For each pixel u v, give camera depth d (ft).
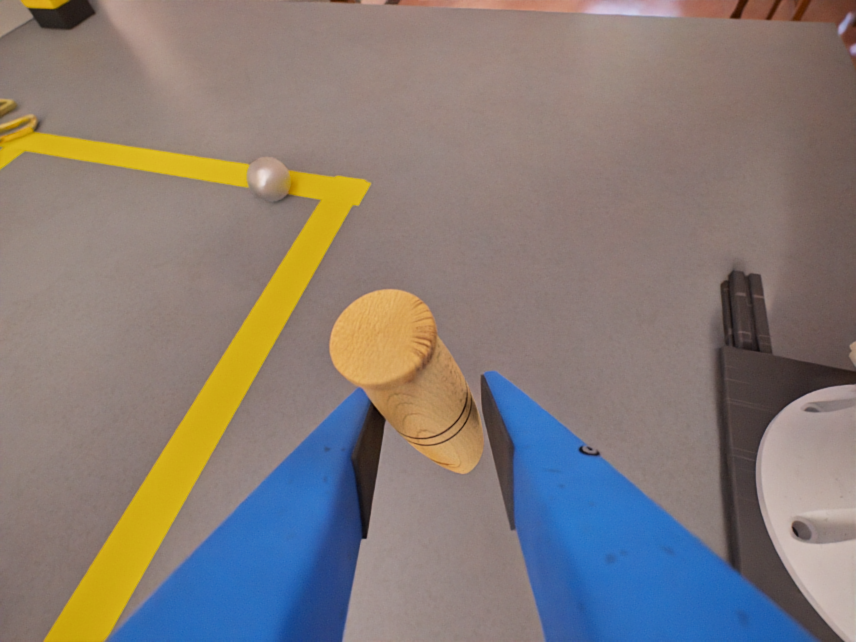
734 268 1.138
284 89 1.847
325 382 1.044
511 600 0.770
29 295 1.284
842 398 0.762
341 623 0.222
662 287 1.122
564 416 0.951
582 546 0.177
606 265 1.177
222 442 0.979
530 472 0.239
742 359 0.901
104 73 2.066
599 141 1.480
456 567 0.805
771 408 0.839
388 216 1.354
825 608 0.647
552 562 0.189
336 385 1.037
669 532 0.180
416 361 0.275
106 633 0.790
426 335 0.283
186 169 1.576
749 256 1.156
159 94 1.909
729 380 0.878
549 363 1.025
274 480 0.246
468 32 2.008
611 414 0.945
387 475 0.909
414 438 0.370
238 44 2.129
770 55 1.698
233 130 1.699
